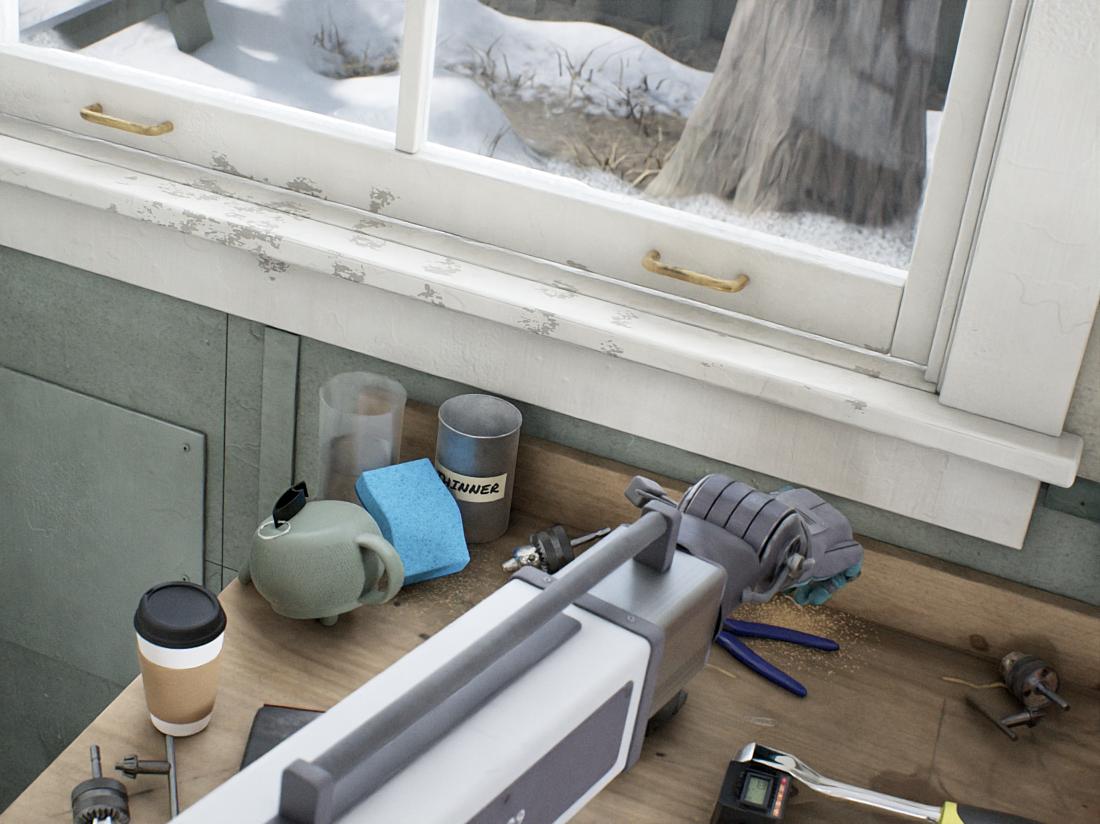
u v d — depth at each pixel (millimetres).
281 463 1703
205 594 1271
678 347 1439
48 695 1993
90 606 1892
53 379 1777
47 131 1680
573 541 1517
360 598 1386
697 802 1293
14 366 1790
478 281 1500
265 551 1369
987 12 1310
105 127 1662
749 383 1424
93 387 1760
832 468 1467
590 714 920
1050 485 1410
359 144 1566
